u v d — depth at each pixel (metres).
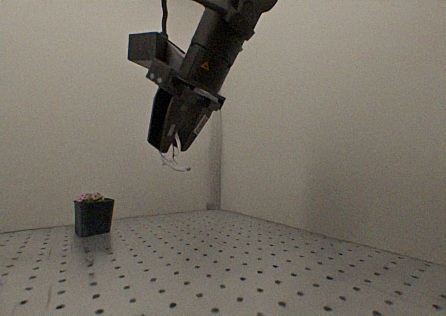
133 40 0.268
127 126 0.515
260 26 0.534
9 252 0.290
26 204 0.401
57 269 0.240
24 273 0.231
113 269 0.241
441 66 0.264
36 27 0.428
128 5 0.537
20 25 0.415
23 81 0.411
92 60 0.482
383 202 0.305
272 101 0.487
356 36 0.347
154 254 0.285
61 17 0.454
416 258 0.273
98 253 0.287
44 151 0.422
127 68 0.524
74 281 0.214
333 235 0.359
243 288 0.203
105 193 0.477
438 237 0.258
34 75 0.421
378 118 0.315
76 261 0.262
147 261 0.262
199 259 0.269
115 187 0.490
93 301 0.182
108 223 0.382
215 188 0.624
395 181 0.295
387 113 0.307
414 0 0.289
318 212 0.383
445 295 0.192
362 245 0.322
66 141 0.443
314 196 0.391
